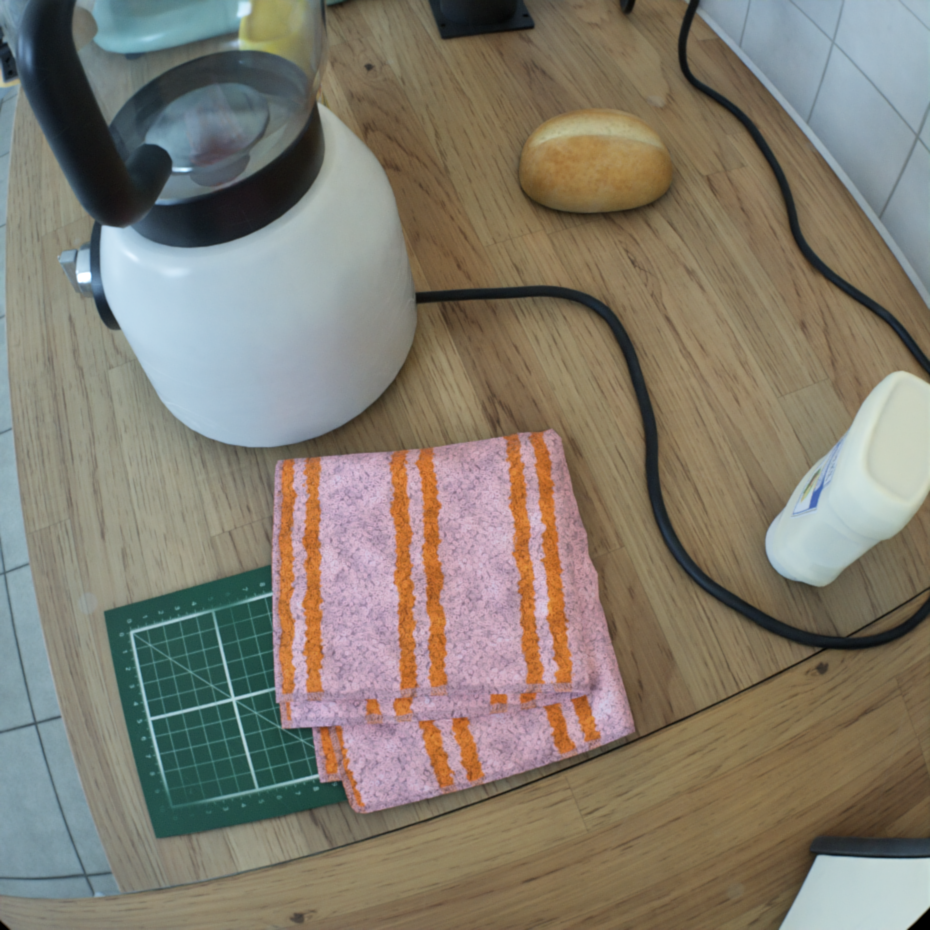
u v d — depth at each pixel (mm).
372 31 623
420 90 589
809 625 423
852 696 405
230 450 473
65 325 513
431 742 395
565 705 404
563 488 447
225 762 399
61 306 520
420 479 439
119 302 378
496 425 475
